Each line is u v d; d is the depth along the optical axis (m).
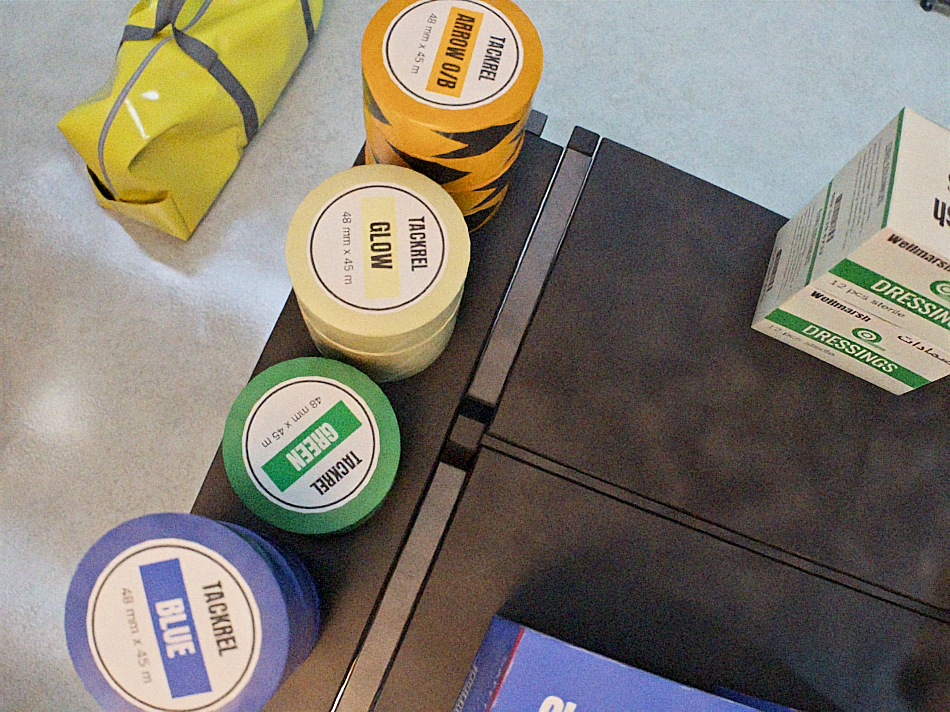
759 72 1.964
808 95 1.960
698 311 0.734
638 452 0.700
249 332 1.725
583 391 0.710
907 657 0.671
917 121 0.524
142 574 0.422
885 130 0.552
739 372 0.723
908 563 0.691
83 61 1.853
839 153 1.927
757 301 0.740
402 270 0.572
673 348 0.724
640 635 0.664
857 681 0.663
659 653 0.662
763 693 0.657
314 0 1.773
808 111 1.948
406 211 0.583
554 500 0.687
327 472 0.585
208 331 1.719
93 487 1.626
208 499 0.668
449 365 0.707
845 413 0.721
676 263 0.743
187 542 0.428
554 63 1.923
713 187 0.764
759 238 0.755
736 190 1.878
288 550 0.617
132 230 1.760
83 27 1.876
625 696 0.491
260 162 1.815
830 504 0.700
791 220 0.724
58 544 1.593
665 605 0.671
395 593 0.663
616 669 0.494
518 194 0.748
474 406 1.008
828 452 0.711
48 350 1.686
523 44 0.567
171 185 1.596
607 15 1.969
